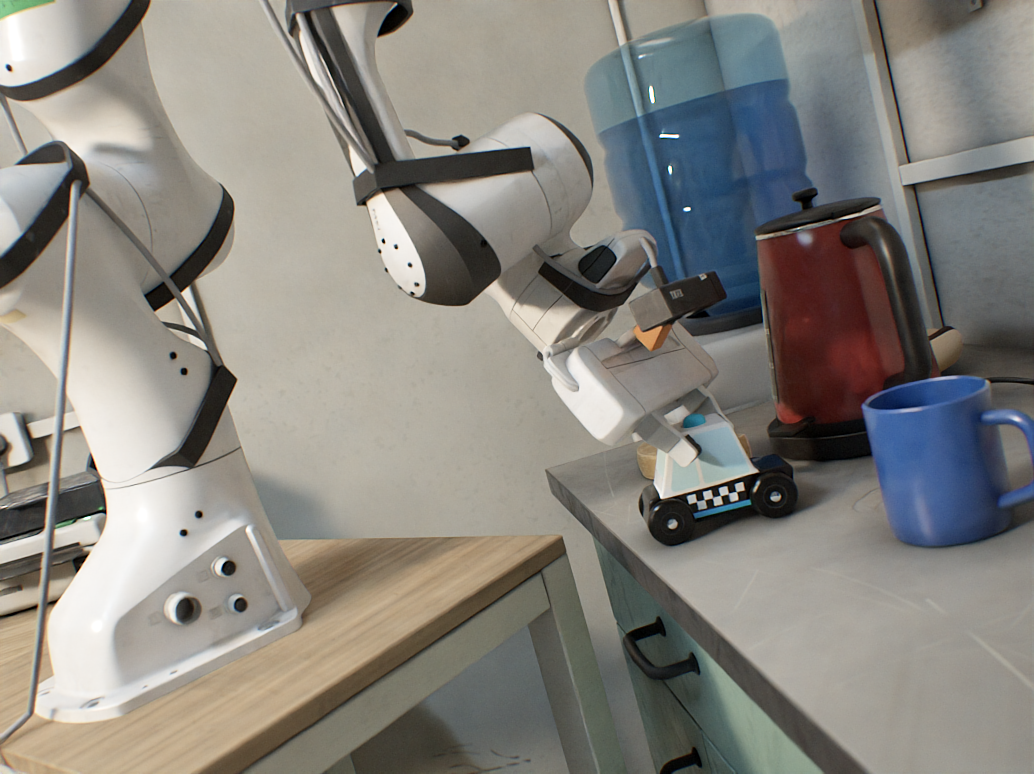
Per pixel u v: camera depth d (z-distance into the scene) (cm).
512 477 175.8
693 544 79.6
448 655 72.5
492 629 76.1
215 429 78.5
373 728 66.8
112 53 72.1
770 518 80.7
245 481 80.6
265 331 167.0
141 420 75.2
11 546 126.1
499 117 169.0
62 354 59.5
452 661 72.7
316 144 165.1
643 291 175.8
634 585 102.8
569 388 75.8
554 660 82.9
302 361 168.4
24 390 162.4
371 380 170.4
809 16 139.5
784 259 91.9
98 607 72.1
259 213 164.9
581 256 80.5
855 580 64.4
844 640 56.8
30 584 126.8
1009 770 41.5
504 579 77.4
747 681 59.0
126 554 74.5
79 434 164.4
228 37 161.3
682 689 94.2
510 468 175.6
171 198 78.4
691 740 96.9
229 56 161.7
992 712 45.9
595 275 80.1
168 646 73.4
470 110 168.2
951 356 110.0
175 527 75.5
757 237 95.0
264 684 67.6
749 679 58.4
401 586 81.0
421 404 172.1
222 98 162.2
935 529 65.5
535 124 76.6
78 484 131.2
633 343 83.3
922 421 64.1
